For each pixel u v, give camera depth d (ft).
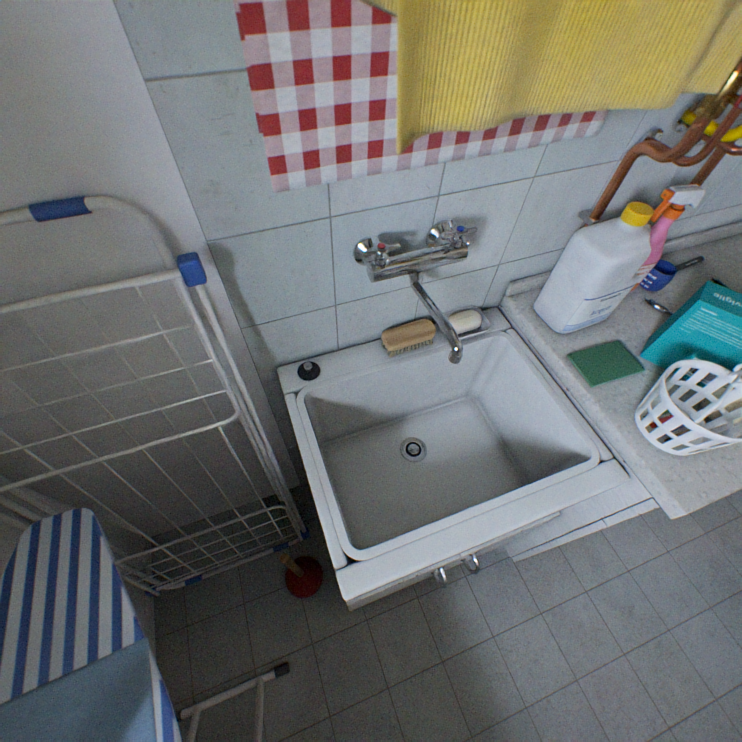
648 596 4.450
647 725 3.804
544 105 0.994
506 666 4.056
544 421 2.821
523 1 0.766
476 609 4.347
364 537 2.958
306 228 1.979
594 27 0.868
